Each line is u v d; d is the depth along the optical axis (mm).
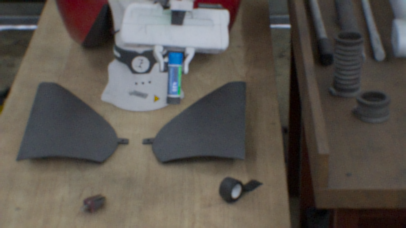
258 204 2051
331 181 1911
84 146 2207
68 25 2591
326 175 1876
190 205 2051
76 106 2347
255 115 2385
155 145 2247
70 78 2569
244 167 2178
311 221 2858
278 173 2155
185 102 2447
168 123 2314
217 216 2015
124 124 2353
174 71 1953
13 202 2069
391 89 2243
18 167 2190
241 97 2386
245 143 2269
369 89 2147
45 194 2094
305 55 2231
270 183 2121
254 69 2603
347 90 2205
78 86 2529
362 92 2135
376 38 2429
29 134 2242
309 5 2644
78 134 2237
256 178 2139
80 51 2712
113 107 2428
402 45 2324
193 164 2192
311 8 2609
